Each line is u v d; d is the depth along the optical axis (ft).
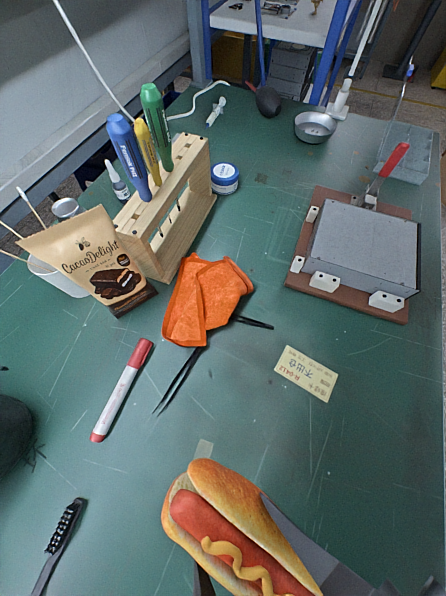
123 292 0.935
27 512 0.788
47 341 1.047
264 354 1.044
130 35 1.857
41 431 0.893
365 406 0.959
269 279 1.219
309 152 1.710
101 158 3.105
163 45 2.208
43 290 1.159
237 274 1.175
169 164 0.981
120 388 0.914
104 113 1.781
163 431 0.902
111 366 1.005
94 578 0.723
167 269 1.193
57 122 1.581
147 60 2.096
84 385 0.969
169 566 0.739
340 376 1.010
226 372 1.006
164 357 1.028
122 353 1.031
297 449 0.887
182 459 0.864
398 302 1.037
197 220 1.346
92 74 1.687
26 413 0.849
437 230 1.400
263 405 0.952
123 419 0.917
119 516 0.789
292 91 3.127
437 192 1.550
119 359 1.019
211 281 1.142
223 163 1.456
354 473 0.858
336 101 1.867
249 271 1.238
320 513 0.805
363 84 7.362
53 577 0.722
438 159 1.710
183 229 1.313
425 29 6.717
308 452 0.883
